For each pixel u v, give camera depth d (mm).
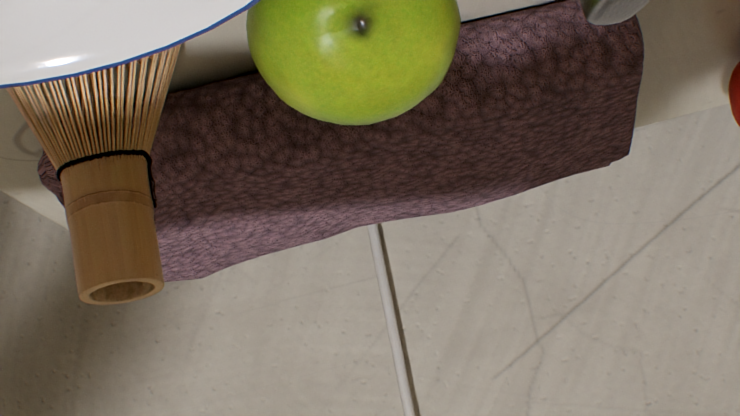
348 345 799
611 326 769
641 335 764
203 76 538
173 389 814
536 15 524
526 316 781
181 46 509
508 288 787
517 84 520
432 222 807
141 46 402
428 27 415
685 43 605
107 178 449
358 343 798
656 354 759
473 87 520
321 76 413
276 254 823
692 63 630
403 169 565
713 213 773
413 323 794
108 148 455
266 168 534
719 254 766
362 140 529
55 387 831
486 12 534
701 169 781
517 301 784
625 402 756
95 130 450
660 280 769
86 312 839
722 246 767
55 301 846
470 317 788
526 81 520
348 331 801
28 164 586
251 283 821
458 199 615
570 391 764
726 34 604
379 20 406
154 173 529
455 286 794
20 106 465
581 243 785
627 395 757
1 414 834
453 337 787
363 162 547
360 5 404
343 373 795
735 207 771
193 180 536
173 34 399
